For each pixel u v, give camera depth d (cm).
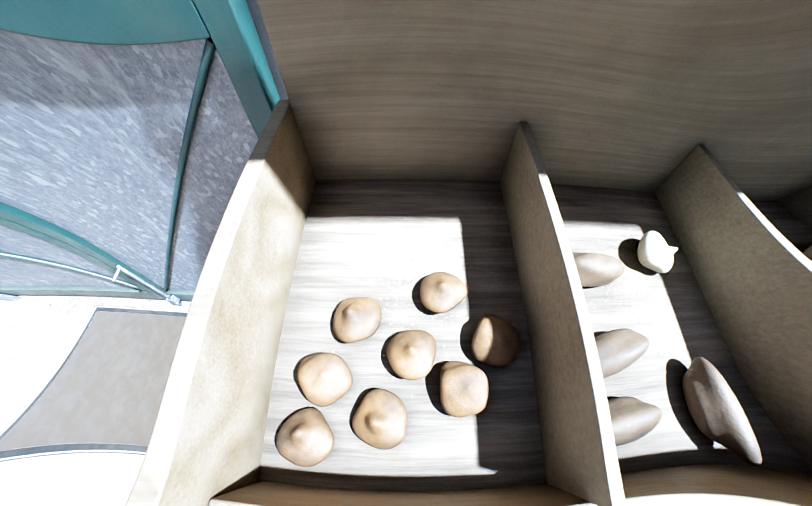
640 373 26.7
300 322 29.5
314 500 18.2
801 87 25.3
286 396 25.8
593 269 28.9
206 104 38.5
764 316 24.4
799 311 22.3
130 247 74.4
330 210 36.7
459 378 24.6
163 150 45.3
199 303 17.9
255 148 25.5
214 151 46.6
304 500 17.9
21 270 88.6
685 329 28.9
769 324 24.1
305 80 26.9
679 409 24.7
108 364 94.9
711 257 29.9
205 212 61.5
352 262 33.0
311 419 23.6
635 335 25.9
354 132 32.8
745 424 20.7
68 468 78.8
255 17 32.2
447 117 31.0
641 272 32.6
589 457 16.6
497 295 31.2
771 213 38.3
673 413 24.5
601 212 37.2
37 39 30.5
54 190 52.8
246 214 22.3
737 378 26.0
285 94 42.7
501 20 21.9
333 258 33.3
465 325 29.5
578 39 22.6
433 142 34.1
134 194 54.8
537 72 25.9
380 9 21.4
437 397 26.1
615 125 30.3
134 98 36.3
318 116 30.7
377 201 37.5
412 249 33.9
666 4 19.6
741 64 23.2
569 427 19.6
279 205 28.3
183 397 14.9
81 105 36.9
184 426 14.5
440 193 38.2
